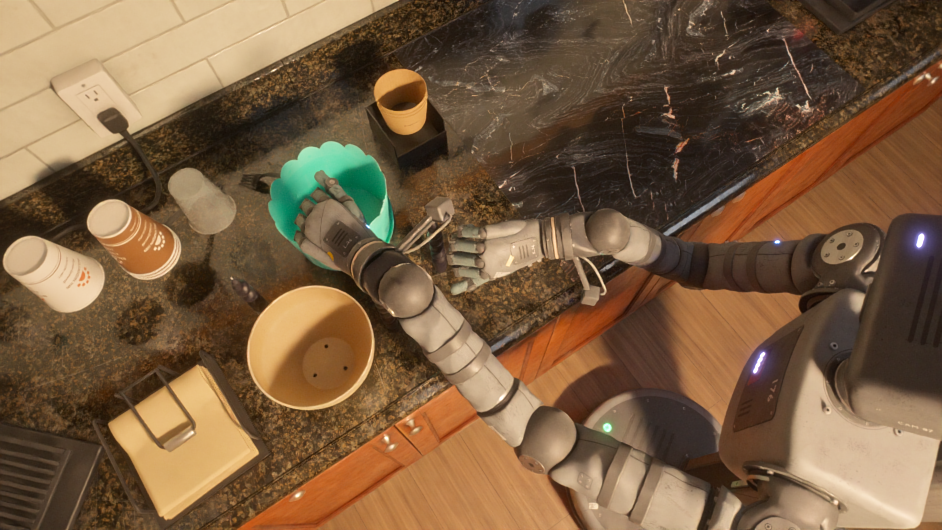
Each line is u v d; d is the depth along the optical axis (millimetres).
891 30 1243
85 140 998
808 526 621
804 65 1209
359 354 975
